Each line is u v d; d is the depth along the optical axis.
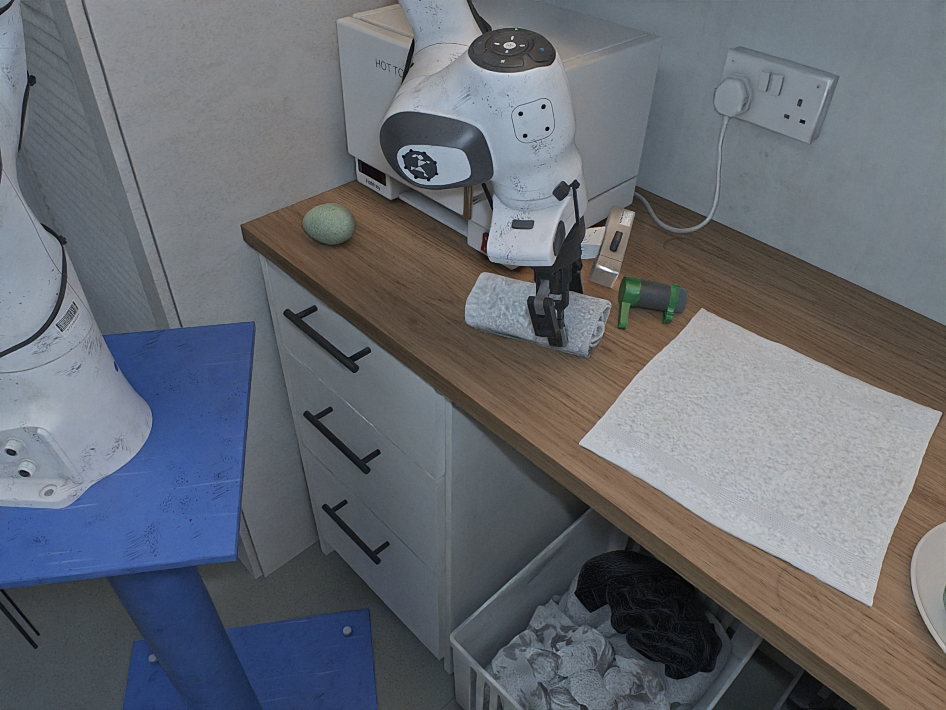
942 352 0.857
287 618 1.509
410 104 0.601
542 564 1.492
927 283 0.896
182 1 0.850
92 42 0.802
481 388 0.786
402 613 1.399
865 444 0.731
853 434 0.742
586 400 0.776
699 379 0.802
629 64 0.899
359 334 0.955
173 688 1.371
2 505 0.642
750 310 0.912
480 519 1.141
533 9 1.006
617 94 0.913
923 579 0.599
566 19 0.971
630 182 1.054
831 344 0.863
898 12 0.782
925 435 0.742
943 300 0.890
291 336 1.147
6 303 0.538
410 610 1.351
